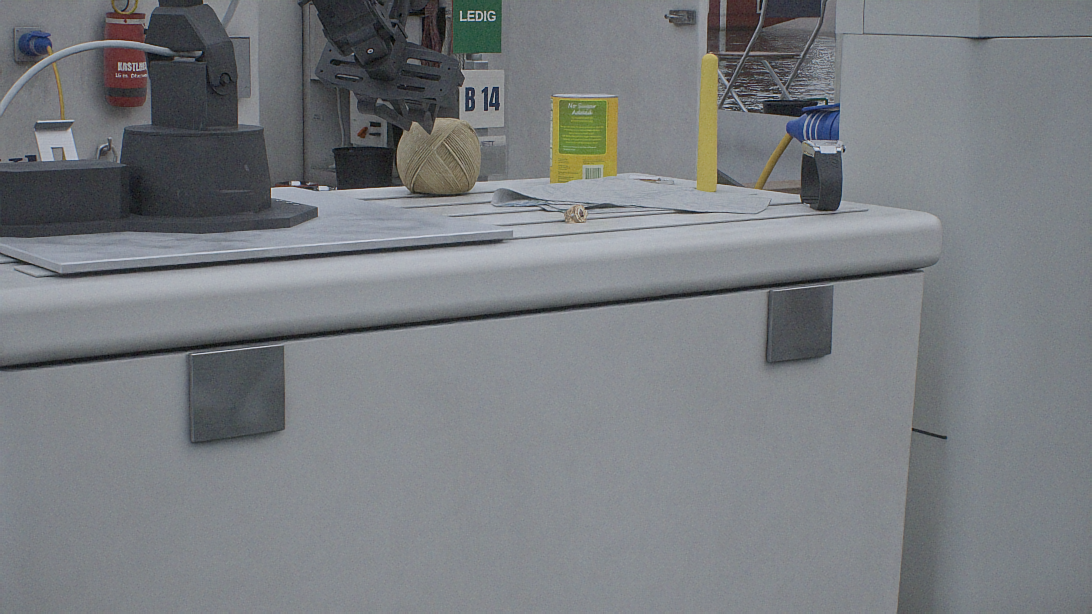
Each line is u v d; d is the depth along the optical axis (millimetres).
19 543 1424
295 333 1528
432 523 1633
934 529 2105
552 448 1695
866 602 1968
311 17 7115
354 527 1587
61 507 1432
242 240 1577
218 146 1658
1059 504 2178
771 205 1986
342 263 1550
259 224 1646
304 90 7208
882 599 1981
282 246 1545
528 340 1660
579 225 1779
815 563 1915
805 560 1906
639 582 1781
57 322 1403
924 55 2058
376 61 1865
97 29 5208
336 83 1911
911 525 2134
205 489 1500
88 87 5216
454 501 1642
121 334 1433
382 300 1563
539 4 5823
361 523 1590
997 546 2125
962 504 2088
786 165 8956
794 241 1823
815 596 1922
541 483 1694
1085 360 2169
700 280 1761
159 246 1535
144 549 1478
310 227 1667
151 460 1469
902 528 1987
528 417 1674
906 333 1937
